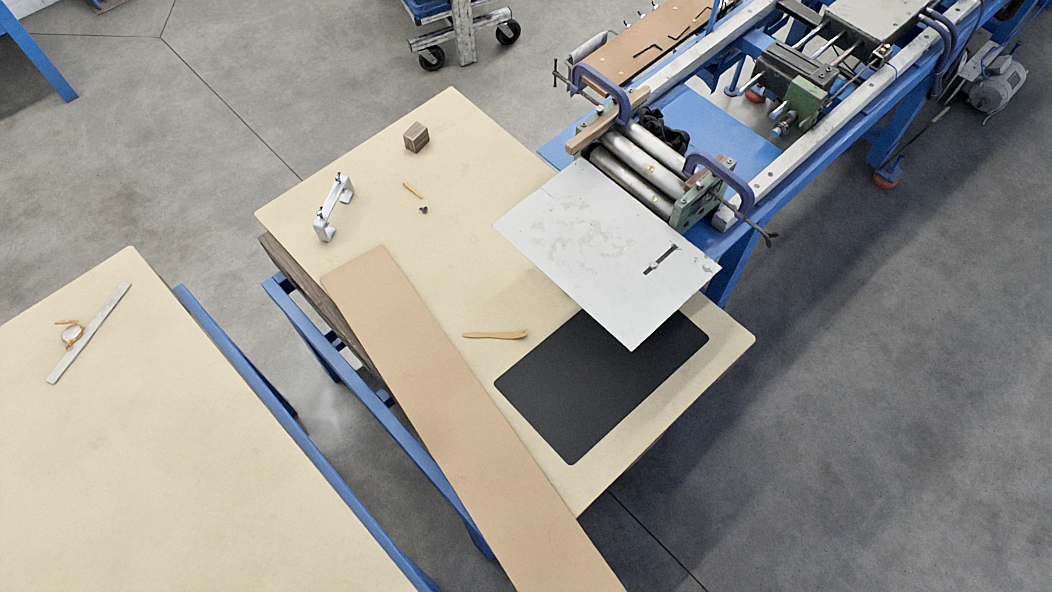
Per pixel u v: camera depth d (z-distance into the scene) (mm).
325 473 1599
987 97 3029
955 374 2500
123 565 1362
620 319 1572
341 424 2409
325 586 1342
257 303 2644
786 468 2333
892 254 2751
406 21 3417
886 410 2434
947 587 2154
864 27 2036
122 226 2818
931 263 2730
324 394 2463
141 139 3043
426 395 1733
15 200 2881
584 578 1525
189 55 3299
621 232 1686
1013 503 2279
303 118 3105
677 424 2408
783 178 1914
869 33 2024
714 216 1813
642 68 2188
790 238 2788
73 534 1391
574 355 1798
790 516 2257
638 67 2186
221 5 3472
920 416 2423
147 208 2862
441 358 1783
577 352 1803
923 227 2814
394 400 1886
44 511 1413
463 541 2219
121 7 3462
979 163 2975
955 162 2978
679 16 2302
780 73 1948
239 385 1545
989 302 2644
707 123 2025
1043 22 3403
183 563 1363
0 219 2834
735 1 2334
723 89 3191
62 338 1590
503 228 1695
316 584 1344
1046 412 2431
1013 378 2493
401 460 2347
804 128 1947
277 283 2080
